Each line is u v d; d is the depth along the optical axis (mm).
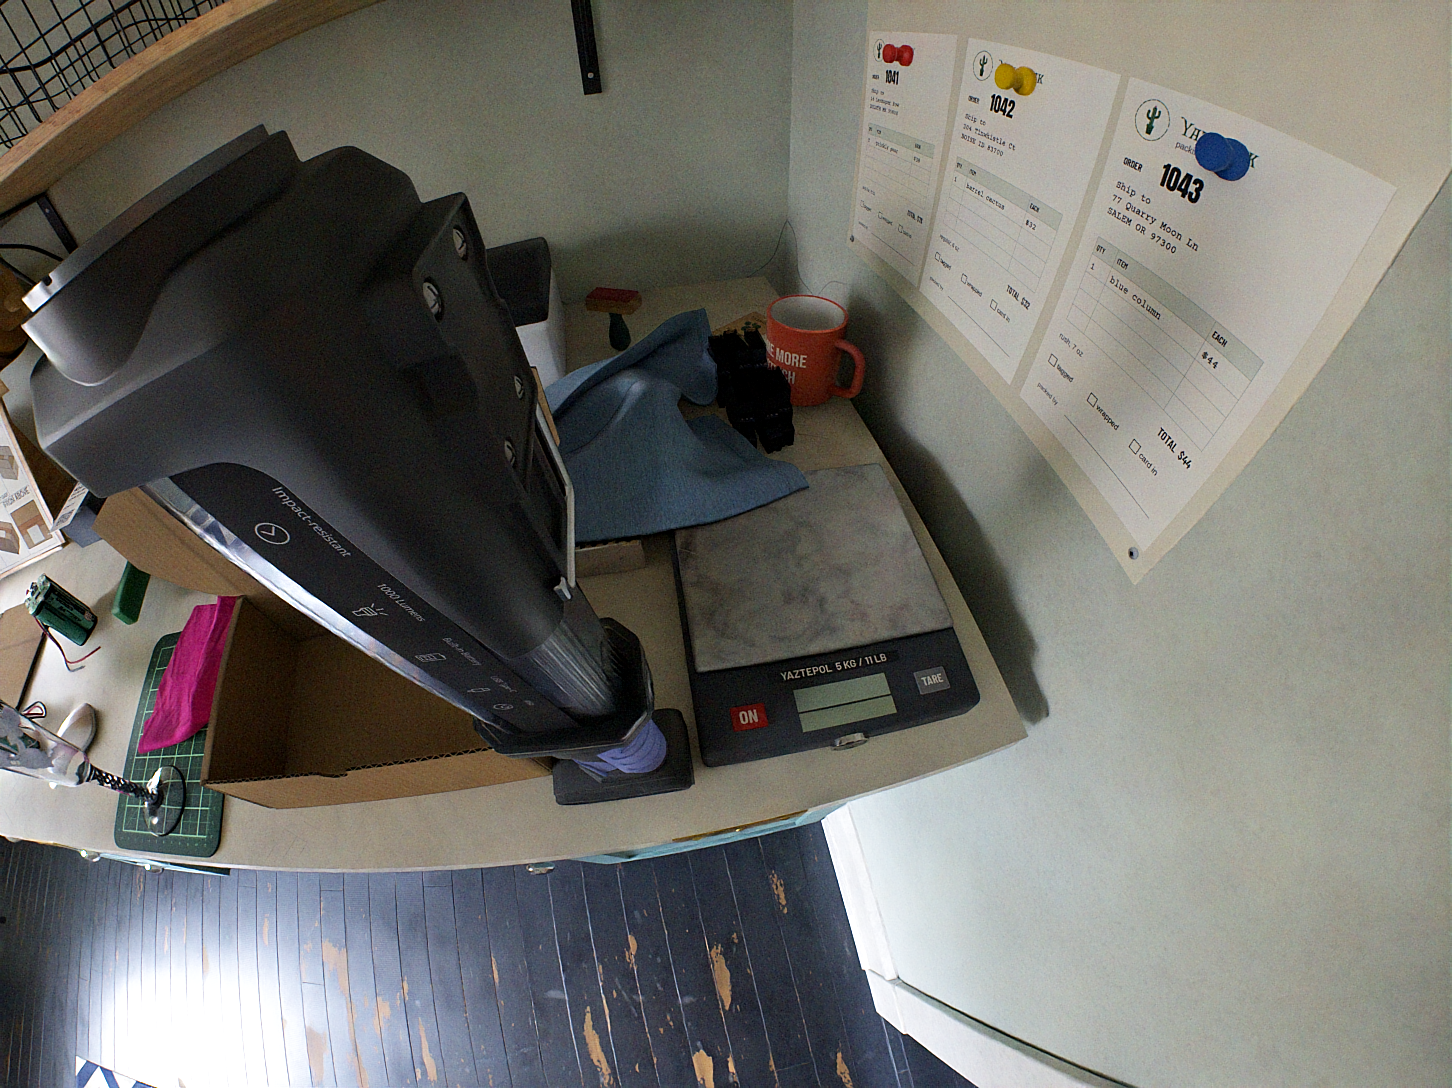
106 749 316
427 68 389
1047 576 326
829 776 319
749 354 526
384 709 352
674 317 572
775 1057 786
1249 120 95
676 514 388
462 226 54
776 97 503
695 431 500
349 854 289
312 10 238
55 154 189
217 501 52
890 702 311
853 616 337
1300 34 57
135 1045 586
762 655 325
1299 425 128
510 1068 766
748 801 313
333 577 71
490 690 124
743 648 328
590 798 294
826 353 473
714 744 303
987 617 412
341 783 266
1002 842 414
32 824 251
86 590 442
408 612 84
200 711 328
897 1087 716
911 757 322
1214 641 190
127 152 296
